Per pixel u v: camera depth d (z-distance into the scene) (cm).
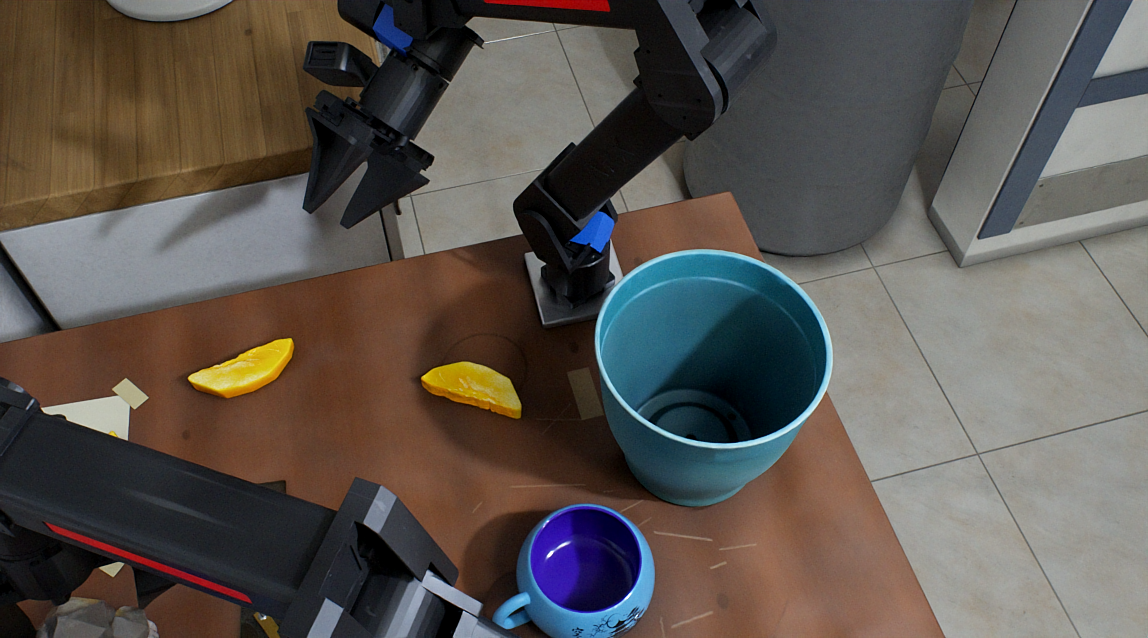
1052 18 172.4
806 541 87.8
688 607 84.6
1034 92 181.2
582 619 78.0
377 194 93.2
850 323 209.9
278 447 93.5
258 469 92.2
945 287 215.0
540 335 100.3
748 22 70.5
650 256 105.9
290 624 49.2
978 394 200.0
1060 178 200.2
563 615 78.2
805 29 171.8
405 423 94.8
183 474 54.3
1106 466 190.9
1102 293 213.7
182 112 118.7
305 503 53.4
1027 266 218.0
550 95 249.4
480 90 250.7
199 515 52.9
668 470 80.3
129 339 100.5
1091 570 179.3
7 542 62.6
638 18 67.4
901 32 170.4
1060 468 190.7
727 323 90.4
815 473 91.5
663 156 237.4
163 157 114.6
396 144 89.0
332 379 97.6
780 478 91.3
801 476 91.4
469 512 89.6
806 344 83.4
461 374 96.0
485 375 96.0
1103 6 163.5
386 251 132.6
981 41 259.4
